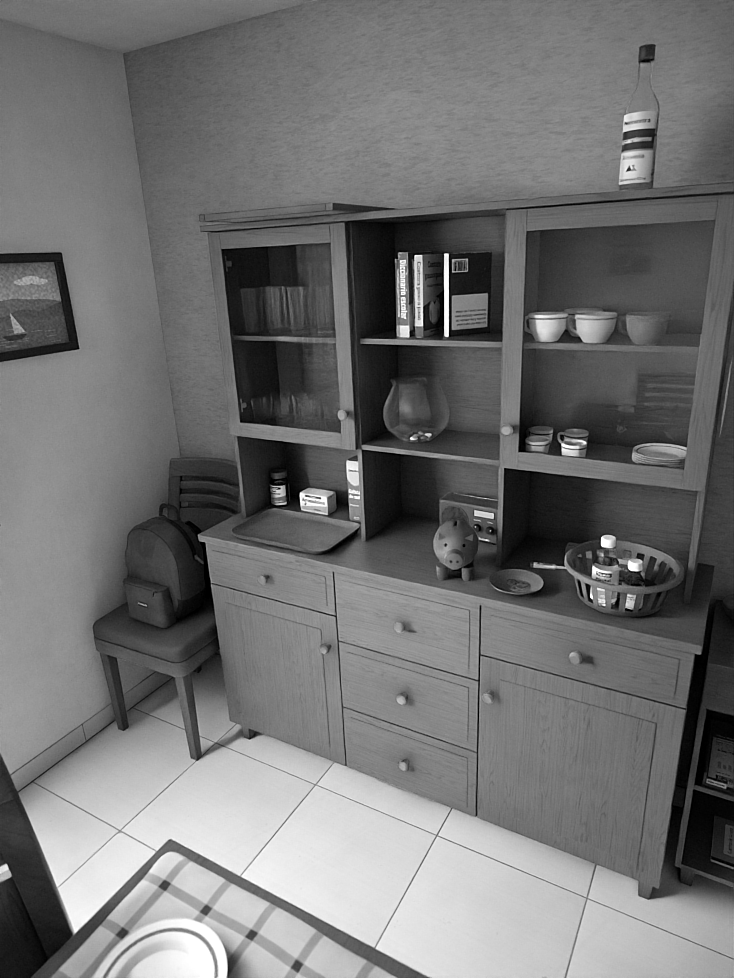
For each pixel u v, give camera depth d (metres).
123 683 2.629
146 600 2.296
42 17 1.888
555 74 1.623
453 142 1.795
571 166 1.670
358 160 1.947
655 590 1.492
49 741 2.359
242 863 1.960
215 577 2.205
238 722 2.397
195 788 2.250
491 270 1.786
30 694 2.267
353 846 2.000
